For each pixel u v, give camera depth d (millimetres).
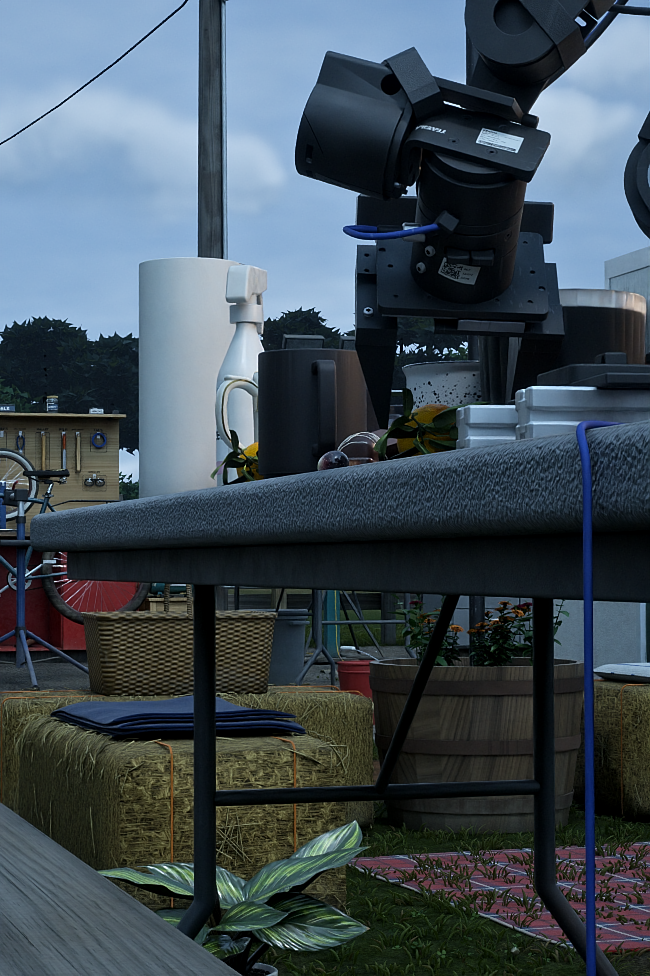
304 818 3812
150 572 1968
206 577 1747
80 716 4189
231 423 2174
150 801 3718
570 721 5383
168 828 3728
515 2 1195
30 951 1259
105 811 3753
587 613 888
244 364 2180
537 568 1049
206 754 2355
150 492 2337
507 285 1258
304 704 5185
